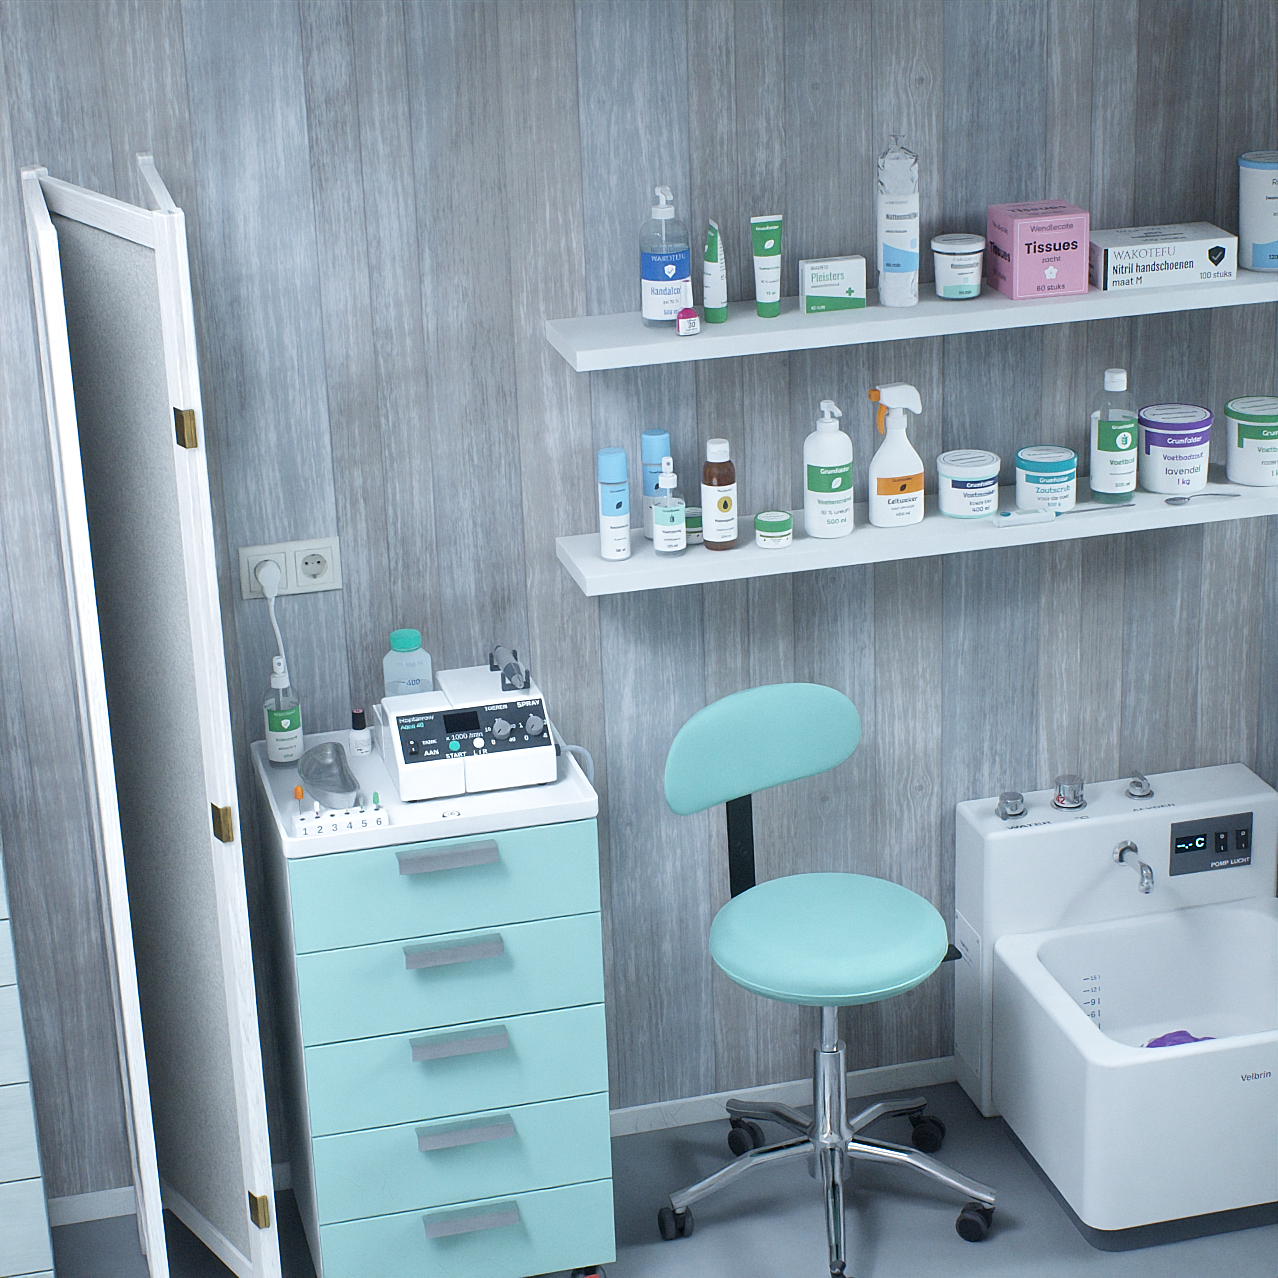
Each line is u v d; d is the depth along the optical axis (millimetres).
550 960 4015
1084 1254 4296
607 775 4471
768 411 4334
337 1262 4093
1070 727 4648
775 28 4138
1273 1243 4303
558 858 3965
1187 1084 4201
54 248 3439
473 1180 4103
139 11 3909
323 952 3925
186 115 3972
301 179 4041
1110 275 4224
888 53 4193
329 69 3999
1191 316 4456
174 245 3509
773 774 4355
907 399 4245
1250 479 4414
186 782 3865
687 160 4171
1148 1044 4512
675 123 4149
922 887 4679
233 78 3971
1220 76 4334
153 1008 4172
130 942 3764
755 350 4081
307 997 3941
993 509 4330
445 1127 4050
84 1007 4382
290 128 4013
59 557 4137
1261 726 4738
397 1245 4108
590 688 4414
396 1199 4083
